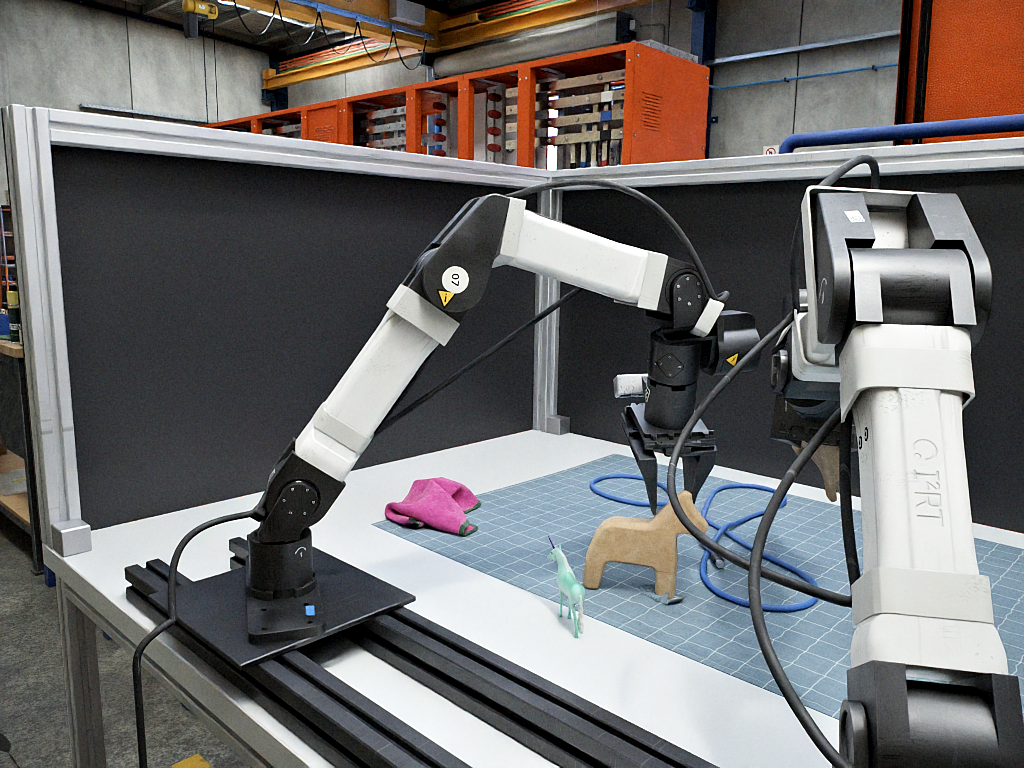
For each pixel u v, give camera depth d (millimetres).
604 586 964
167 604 797
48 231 1000
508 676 693
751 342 881
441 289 764
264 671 689
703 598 935
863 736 394
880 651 400
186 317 1183
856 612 451
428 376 1545
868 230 512
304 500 769
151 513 1183
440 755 577
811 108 9206
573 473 1444
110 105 14202
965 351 457
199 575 979
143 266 1128
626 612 896
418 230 1480
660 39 10437
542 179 1663
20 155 967
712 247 1472
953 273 474
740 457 1482
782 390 776
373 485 1356
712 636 844
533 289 1733
